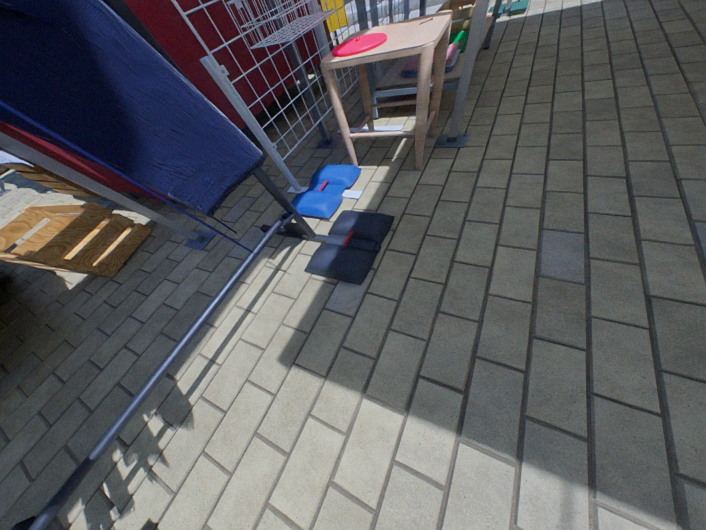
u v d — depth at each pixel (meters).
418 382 0.507
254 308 0.724
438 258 0.672
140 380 0.673
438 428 0.455
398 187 0.893
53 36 0.204
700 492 0.343
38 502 0.550
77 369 0.754
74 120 0.245
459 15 1.160
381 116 1.255
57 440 0.628
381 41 0.603
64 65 0.219
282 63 1.256
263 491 0.463
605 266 0.553
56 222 1.142
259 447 0.508
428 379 0.510
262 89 1.191
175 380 0.652
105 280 0.992
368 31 0.721
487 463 0.412
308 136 1.325
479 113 1.050
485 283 0.598
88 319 0.876
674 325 0.460
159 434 0.574
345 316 0.640
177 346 0.455
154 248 1.044
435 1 2.319
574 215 0.649
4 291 1.145
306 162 1.163
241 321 0.708
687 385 0.409
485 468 0.409
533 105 0.990
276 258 0.828
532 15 1.576
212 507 0.471
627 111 0.835
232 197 1.137
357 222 0.739
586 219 0.638
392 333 0.581
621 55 1.048
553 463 0.394
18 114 0.173
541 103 0.990
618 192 0.658
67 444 0.616
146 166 0.310
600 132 0.806
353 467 0.452
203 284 0.839
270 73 1.203
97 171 0.885
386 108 1.295
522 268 0.597
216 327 0.723
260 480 0.474
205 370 0.643
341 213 0.804
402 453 0.447
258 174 0.495
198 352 0.685
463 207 0.759
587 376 0.451
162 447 0.555
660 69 0.926
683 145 0.700
